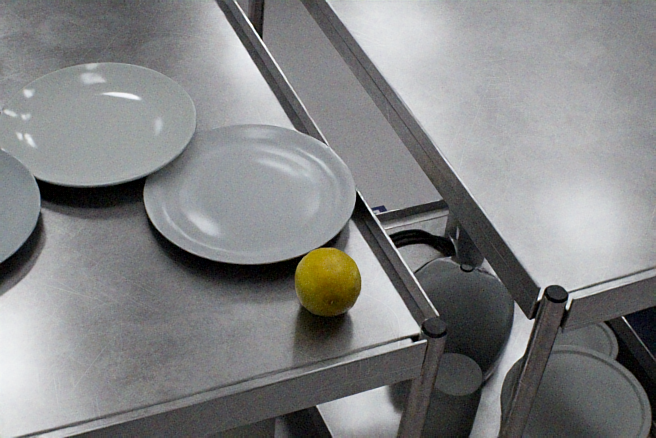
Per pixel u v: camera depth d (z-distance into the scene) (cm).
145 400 98.1
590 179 125.2
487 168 125.0
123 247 111.3
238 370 101.5
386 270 112.2
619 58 143.5
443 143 127.5
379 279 111.3
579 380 168.3
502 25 146.4
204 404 96.4
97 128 122.7
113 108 125.3
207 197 115.7
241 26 140.3
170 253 111.3
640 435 161.4
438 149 123.4
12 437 93.9
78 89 127.1
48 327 103.0
